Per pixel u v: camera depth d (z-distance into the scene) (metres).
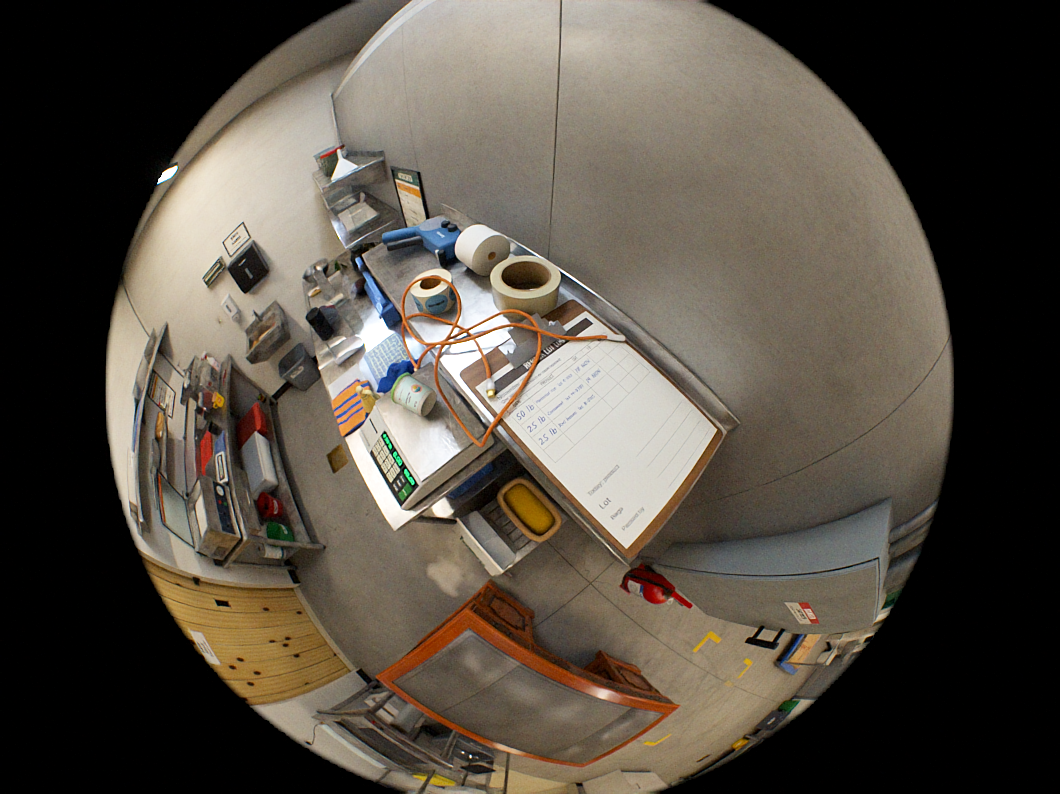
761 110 0.055
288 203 1.055
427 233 0.496
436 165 0.491
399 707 0.606
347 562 1.439
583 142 0.235
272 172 0.731
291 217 1.164
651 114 0.149
